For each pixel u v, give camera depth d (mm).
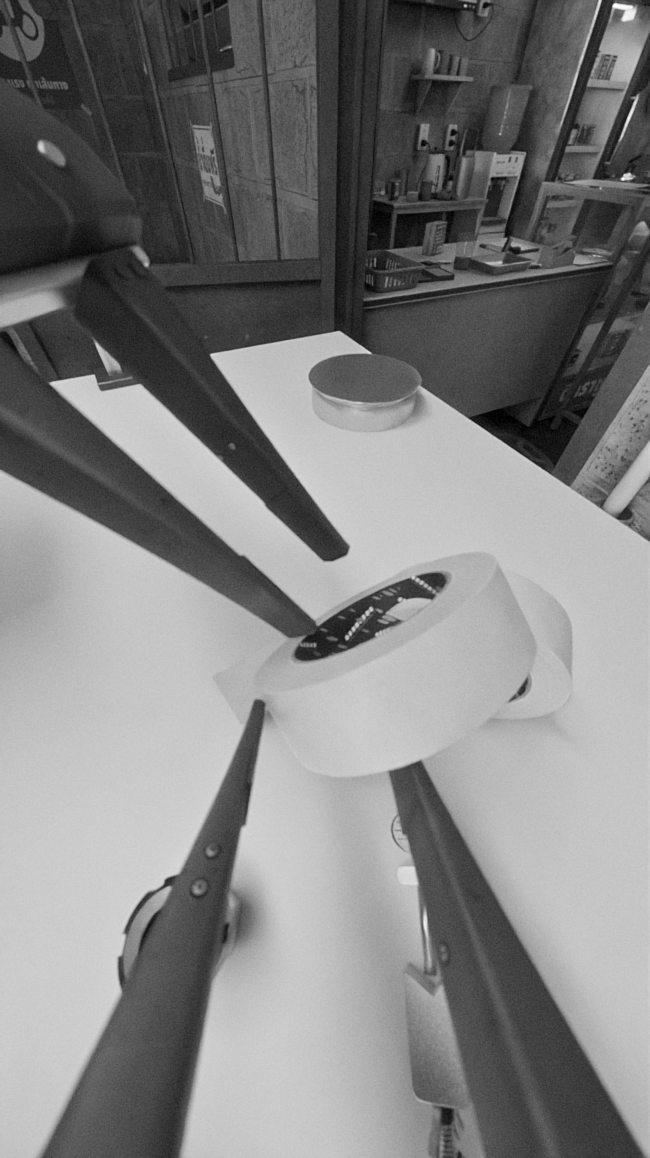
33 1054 162
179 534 103
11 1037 165
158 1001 59
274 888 198
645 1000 175
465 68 2417
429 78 2337
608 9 2135
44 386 86
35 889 197
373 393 471
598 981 178
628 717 259
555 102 2485
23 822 215
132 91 1955
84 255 112
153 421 500
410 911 193
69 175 100
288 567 341
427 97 2513
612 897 198
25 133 94
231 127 1207
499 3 2356
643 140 3418
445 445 473
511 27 2461
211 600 316
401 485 420
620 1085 159
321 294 981
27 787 226
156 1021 57
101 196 105
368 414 472
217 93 1210
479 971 70
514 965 71
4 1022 168
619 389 495
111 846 209
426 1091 147
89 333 121
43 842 209
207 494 405
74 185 100
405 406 486
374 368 519
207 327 993
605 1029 169
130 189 2190
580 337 1720
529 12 2452
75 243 105
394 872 203
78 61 1822
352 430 491
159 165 2164
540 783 232
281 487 143
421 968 180
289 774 233
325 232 885
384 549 357
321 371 510
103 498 94
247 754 111
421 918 180
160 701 261
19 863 203
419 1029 156
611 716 259
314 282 971
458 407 1673
